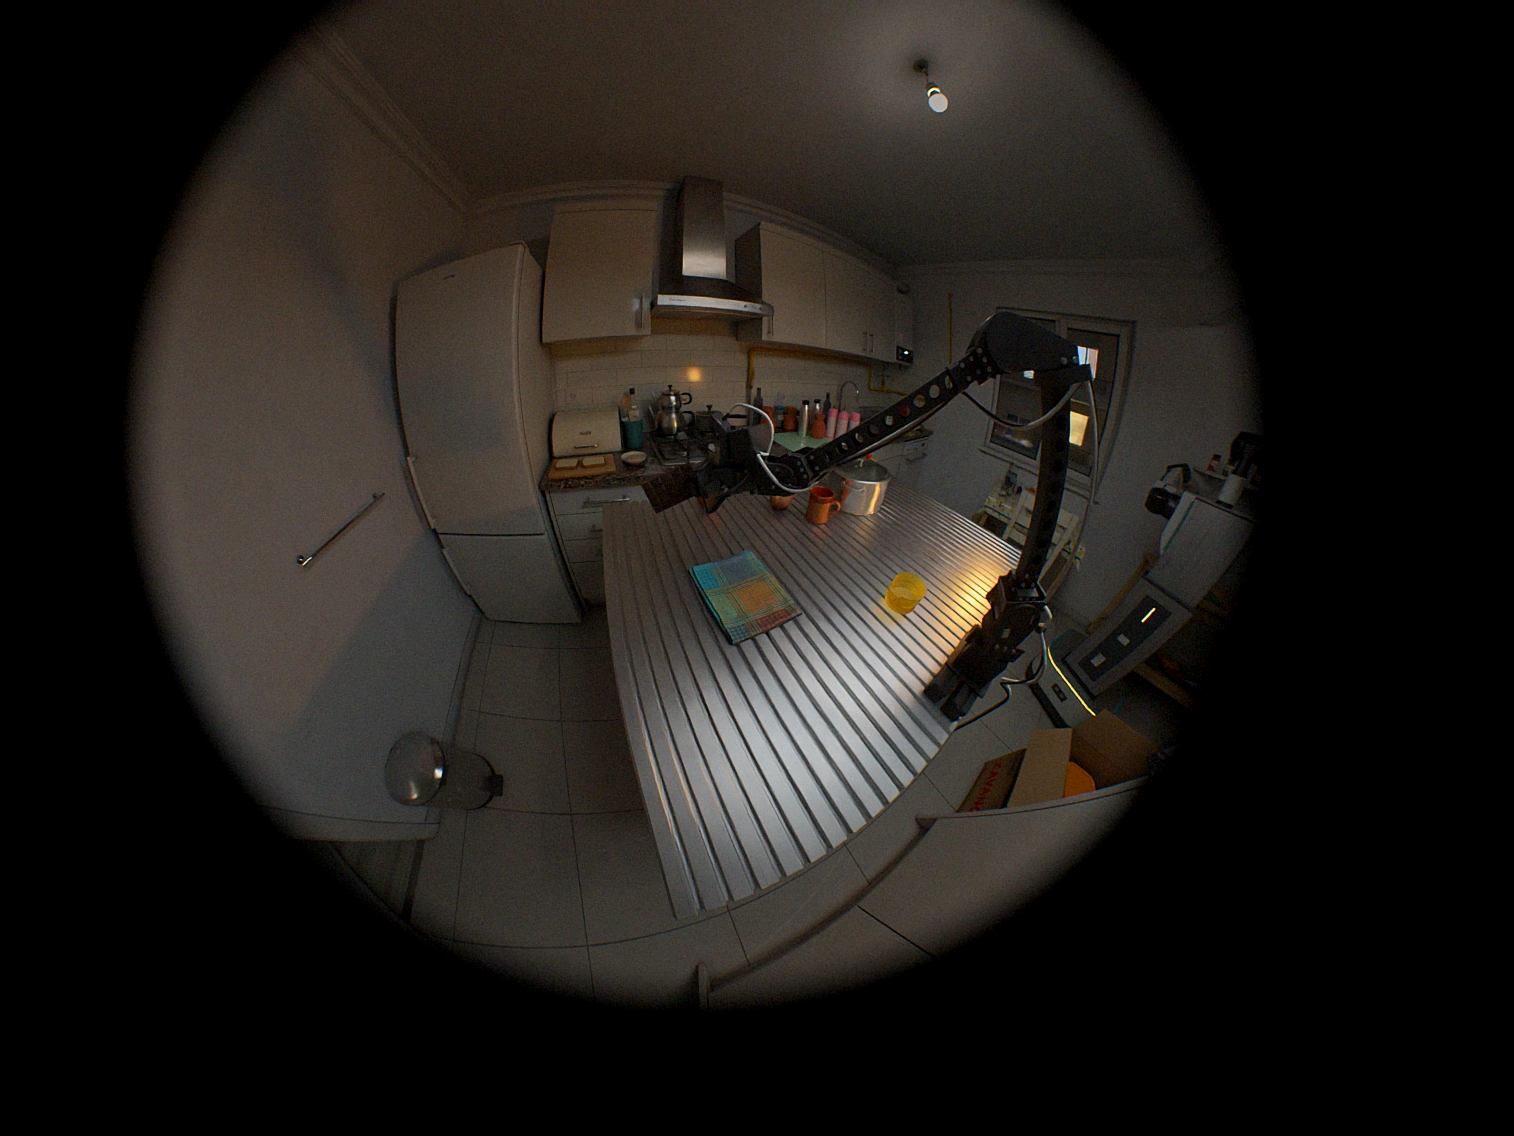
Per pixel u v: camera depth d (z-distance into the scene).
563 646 1.009
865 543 0.633
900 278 1.874
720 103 0.436
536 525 0.940
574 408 1.501
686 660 0.364
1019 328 0.105
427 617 0.550
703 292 1.142
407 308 0.496
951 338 1.477
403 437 0.681
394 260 0.402
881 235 1.311
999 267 0.755
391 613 0.353
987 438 1.294
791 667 0.325
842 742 0.157
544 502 1.049
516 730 0.443
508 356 0.739
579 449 1.276
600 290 1.073
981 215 0.474
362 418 0.410
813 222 1.457
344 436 0.316
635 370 1.551
